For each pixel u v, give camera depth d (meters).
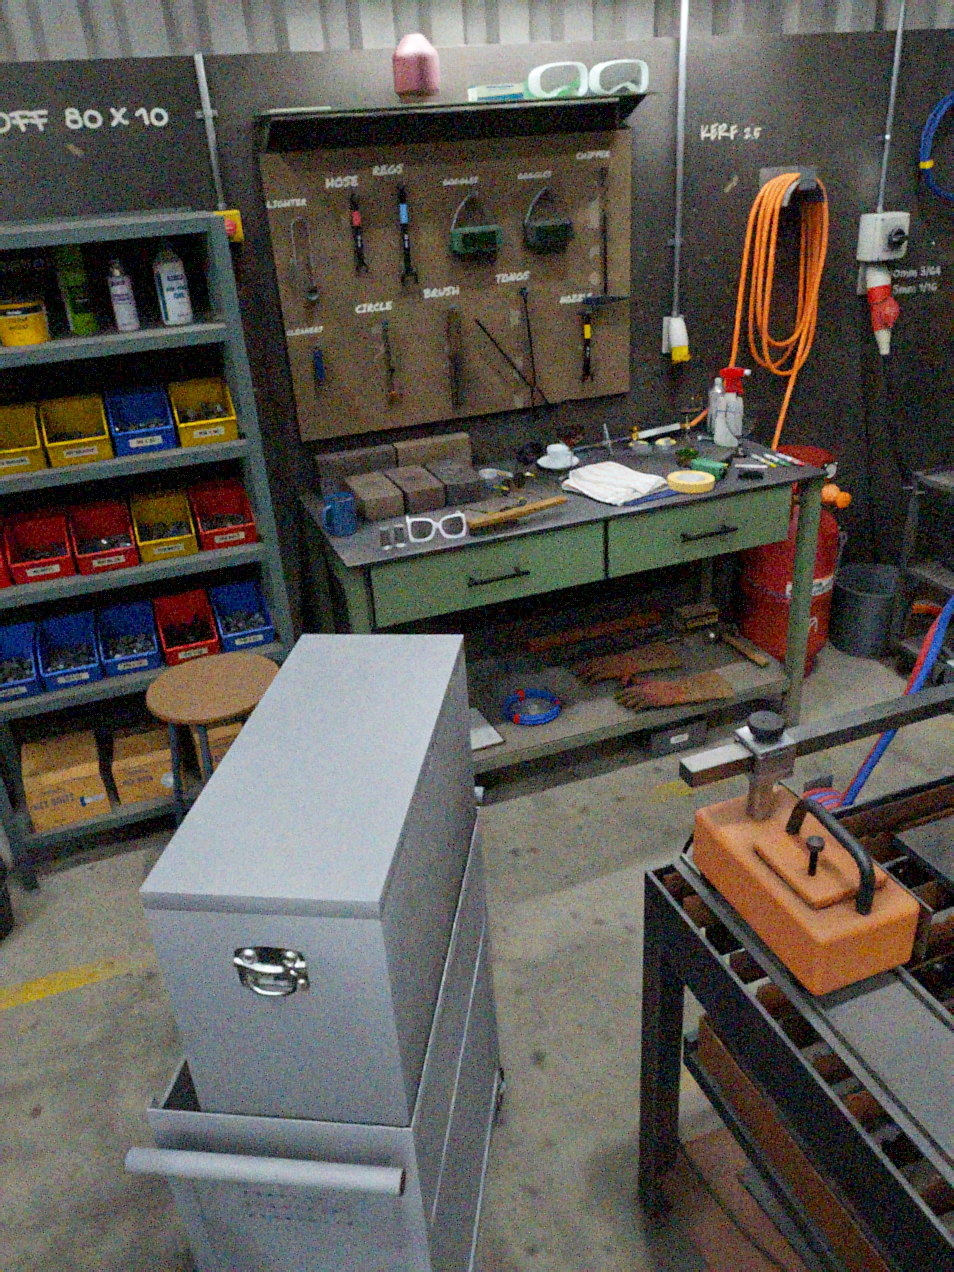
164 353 2.586
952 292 3.419
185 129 2.397
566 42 2.630
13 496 2.598
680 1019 1.565
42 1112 2.067
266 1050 1.122
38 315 2.238
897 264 3.292
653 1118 1.652
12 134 2.278
